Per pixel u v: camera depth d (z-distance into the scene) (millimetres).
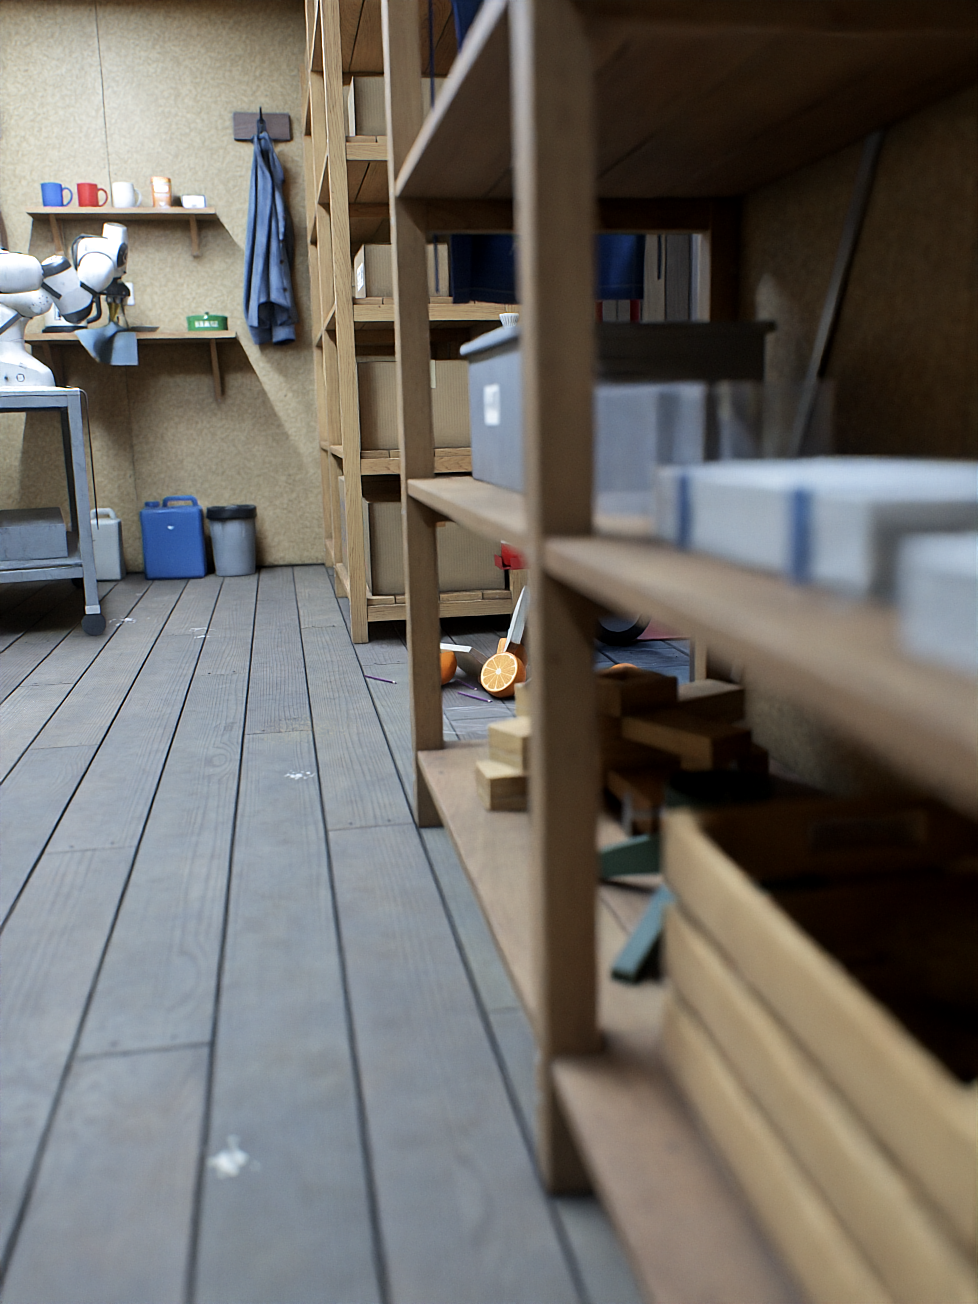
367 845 1715
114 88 4559
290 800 1925
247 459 4905
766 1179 680
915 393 1260
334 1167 977
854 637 449
